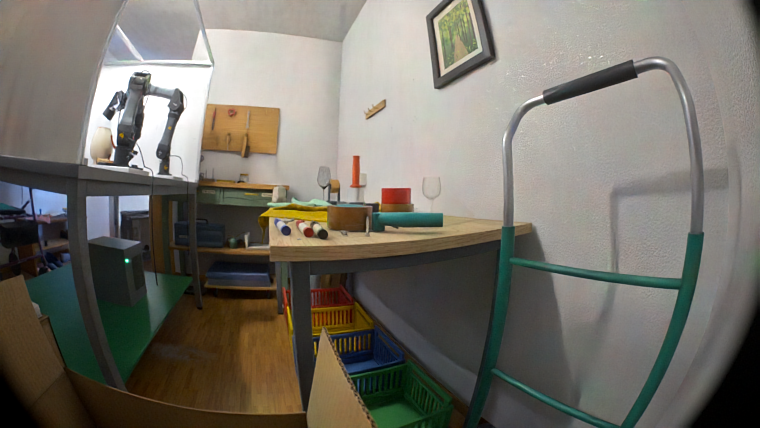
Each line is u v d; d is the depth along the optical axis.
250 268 1.851
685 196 0.197
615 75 0.236
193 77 1.551
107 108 0.940
